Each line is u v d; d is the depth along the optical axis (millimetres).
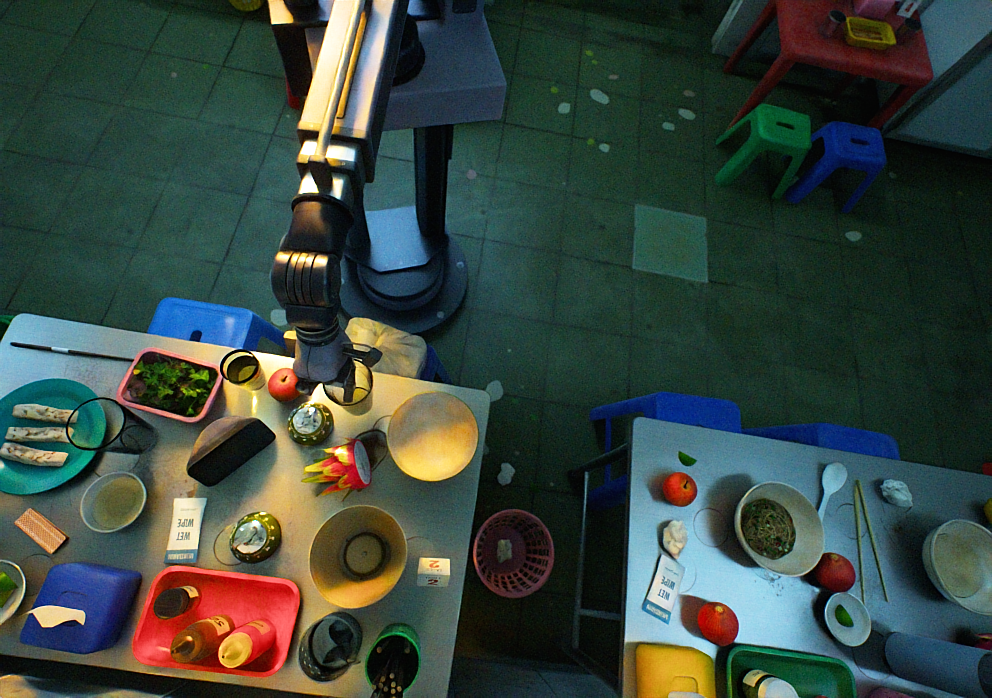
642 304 1989
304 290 637
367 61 751
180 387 984
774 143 2041
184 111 2059
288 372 1010
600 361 1881
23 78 2025
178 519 938
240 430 939
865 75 1998
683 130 2344
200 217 1899
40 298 1721
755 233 2179
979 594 1045
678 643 971
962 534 1084
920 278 2198
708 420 1377
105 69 2087
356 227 1650
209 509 959
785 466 1123
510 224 2049
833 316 2074
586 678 1462
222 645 772
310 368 718
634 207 2153
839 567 987
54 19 2147
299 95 1102
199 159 1987
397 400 1074
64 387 990
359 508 905
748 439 1136
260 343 1755
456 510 1010
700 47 2560
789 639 997
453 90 961
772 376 1943
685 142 2319
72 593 831
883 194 2348
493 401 1779
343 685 885
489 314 1896
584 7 2565
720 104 2432
